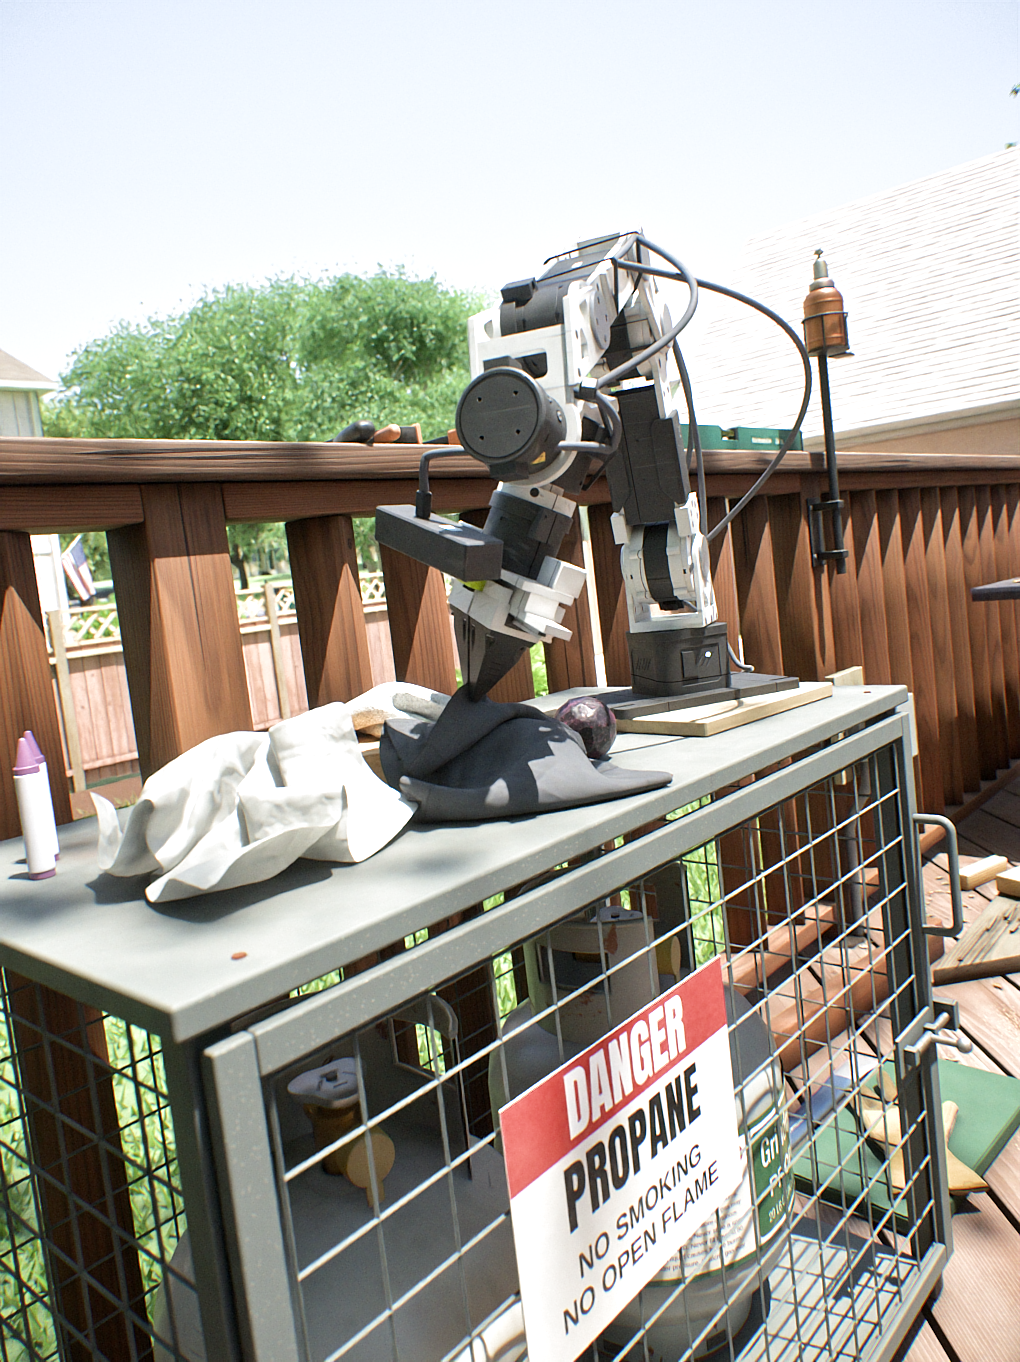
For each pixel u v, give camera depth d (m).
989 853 2.522
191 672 1.005
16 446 0.862
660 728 0.937
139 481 0.968
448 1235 0.728
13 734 0.896
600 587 1.611
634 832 1.641
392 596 1.280
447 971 0.548
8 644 0.887
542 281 0.799
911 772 1.052
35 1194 0.635
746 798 0.795
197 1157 0.456
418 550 0.684
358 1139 0.733
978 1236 1.192
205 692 1.015
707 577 1.030
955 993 1.804
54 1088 0.592
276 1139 0.472
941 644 2.649
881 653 2.333
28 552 0.907
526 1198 0.592
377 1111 0.888
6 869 0.712
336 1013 0.492
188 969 0.476
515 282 0.724
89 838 0.781
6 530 0.894
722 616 1.825
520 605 0.682
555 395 0.669
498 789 0.684
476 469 1.284
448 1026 0.817
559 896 0.621
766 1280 1.098
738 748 0.837
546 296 0.709
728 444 1.875
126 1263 0.948
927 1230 1.096
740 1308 1.031
